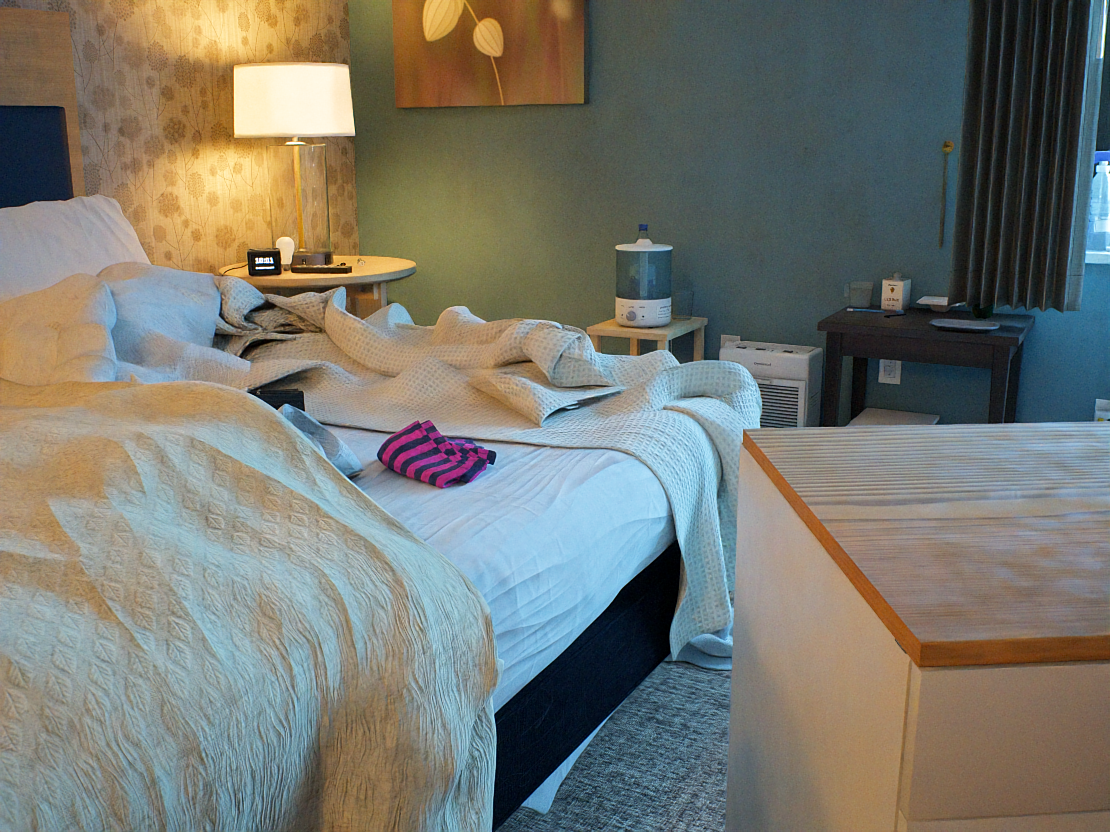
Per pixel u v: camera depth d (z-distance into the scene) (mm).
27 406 2059
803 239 3672
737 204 3753
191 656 1065
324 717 1163
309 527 1342
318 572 1249
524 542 1551
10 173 3014
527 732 1644
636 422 2020
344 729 1179
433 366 2293
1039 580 907
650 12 3748
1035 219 3040
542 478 1755
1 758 903
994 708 813
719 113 3713
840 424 3752
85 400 1731
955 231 3159
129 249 3218
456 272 4354
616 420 2064
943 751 820
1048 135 3043
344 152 4405
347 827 1182
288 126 3521
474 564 1452
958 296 3250
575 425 2070
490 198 4207
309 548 1295
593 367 2246
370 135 4405
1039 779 830
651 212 3909
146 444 1456
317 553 1287
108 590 1119
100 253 3105
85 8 3281
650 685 2377
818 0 3478
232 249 3933
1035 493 1128
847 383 3709
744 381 2266
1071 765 829
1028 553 966
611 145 3924
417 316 4490
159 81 3559
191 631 1096
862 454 1272
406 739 1205
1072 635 806
